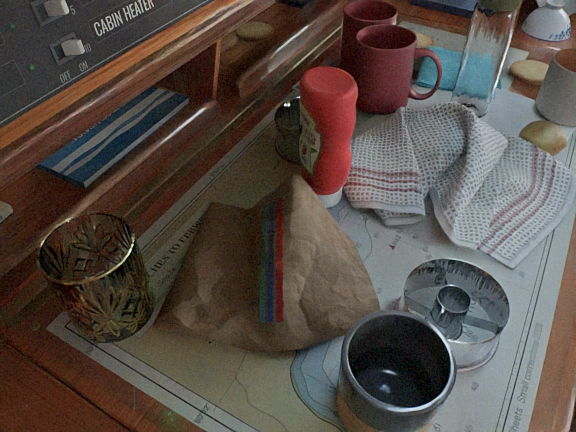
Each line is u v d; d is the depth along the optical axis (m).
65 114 0.384
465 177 0.520
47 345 0.442
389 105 0.670
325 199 0.548
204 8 0.497
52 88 0.373
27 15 0.340
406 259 0.507
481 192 0.548
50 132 0.374
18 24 0.336
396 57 0.621
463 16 0.923
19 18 0.336
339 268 0.463
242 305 0.465
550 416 0.389
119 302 0.406
